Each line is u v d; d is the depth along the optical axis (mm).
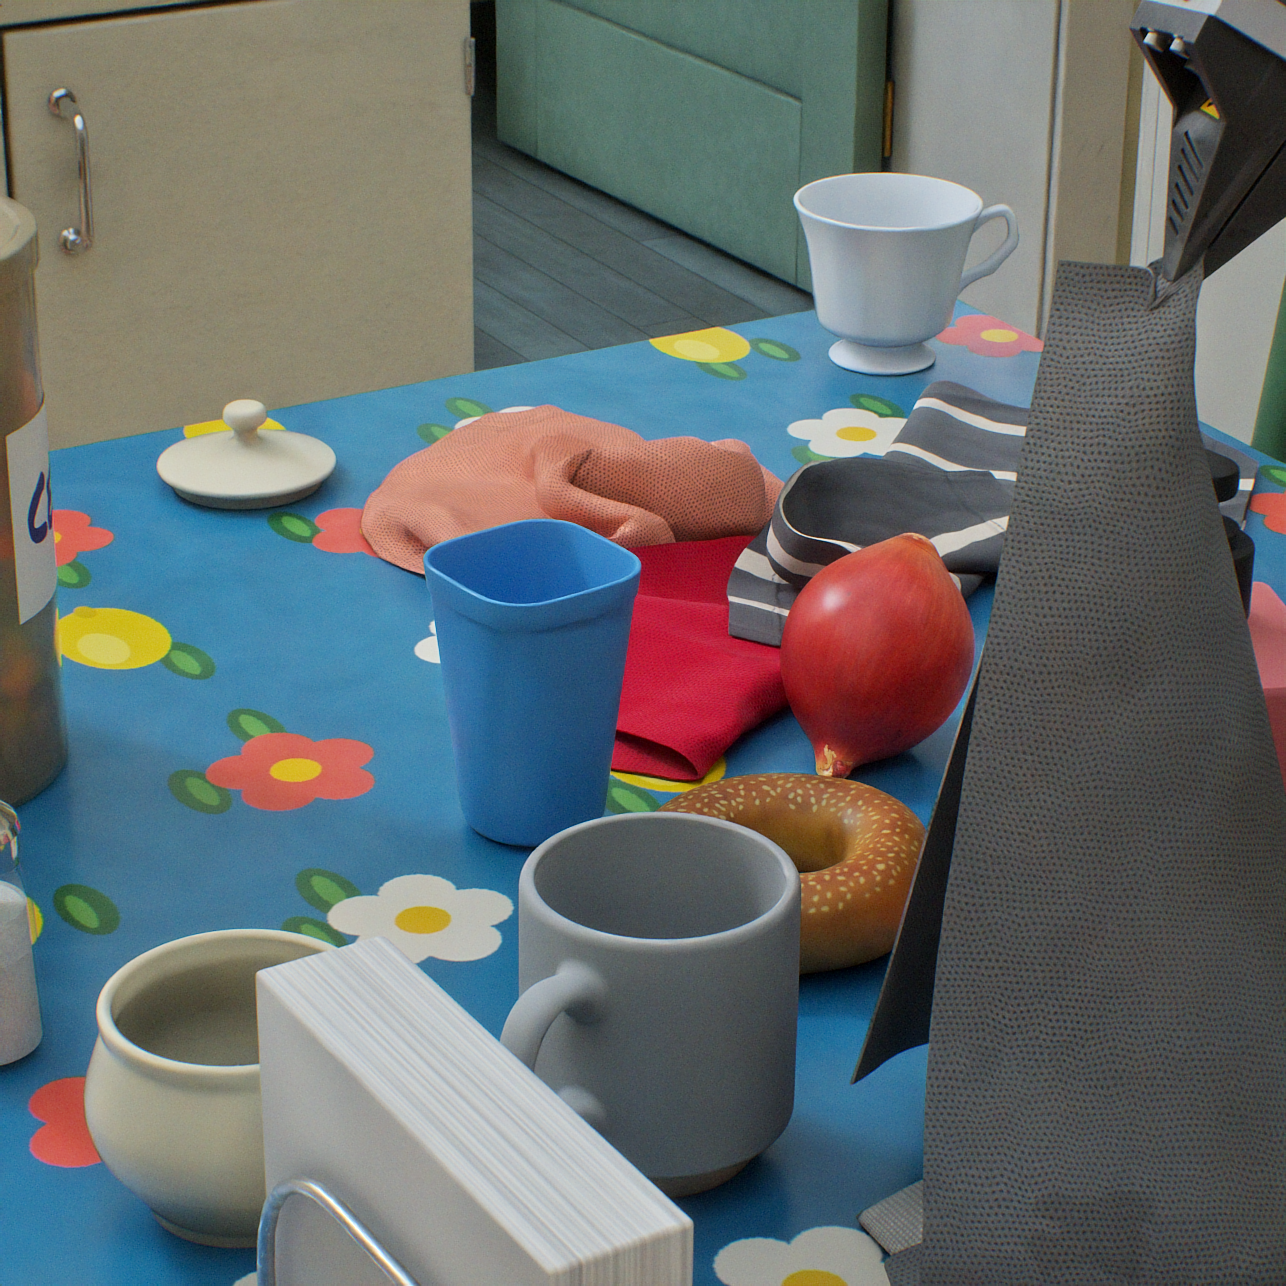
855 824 1092
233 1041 976
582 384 1558
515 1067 776
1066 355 852
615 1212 722
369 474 1453
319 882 1117
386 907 1102
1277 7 809
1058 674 854
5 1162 963
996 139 3693
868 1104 995
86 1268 915
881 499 1346
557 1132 751
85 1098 924
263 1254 834
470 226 2584
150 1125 899
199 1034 972
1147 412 840
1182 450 841
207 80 2425
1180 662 857
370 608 1322
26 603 1140
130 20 2378
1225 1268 869
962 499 1367
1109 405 845
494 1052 782
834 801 1104
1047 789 859
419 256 2571
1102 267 848
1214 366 2131
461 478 1437
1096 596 849
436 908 1102
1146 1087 871
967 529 1347
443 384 1556
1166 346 839
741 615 1277
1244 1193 874
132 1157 904
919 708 1174
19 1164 962
